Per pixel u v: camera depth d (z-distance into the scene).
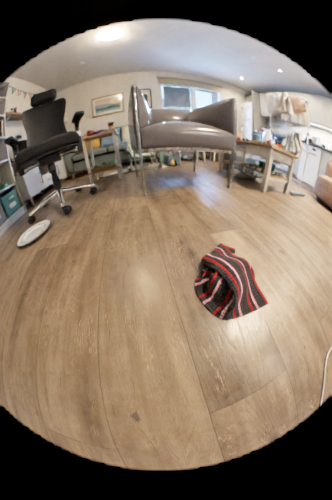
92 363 0.193
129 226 0.574
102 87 1.424
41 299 0.304
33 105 0.386
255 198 0.788
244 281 0.286
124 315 0.286
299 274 0.306
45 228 0.618
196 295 0.316
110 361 0.202
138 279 0.365
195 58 0.746
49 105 0.516
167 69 1.256
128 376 0.179
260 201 0.751
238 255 0.405
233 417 0.081
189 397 0.141
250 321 0.243
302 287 0.269
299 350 0.142
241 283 0.276
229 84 1.544
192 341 0.233
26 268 0.404
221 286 0.288
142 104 0.484
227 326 0.246
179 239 0.486
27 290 0.322
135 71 1.260
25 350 0.168
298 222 0.549
